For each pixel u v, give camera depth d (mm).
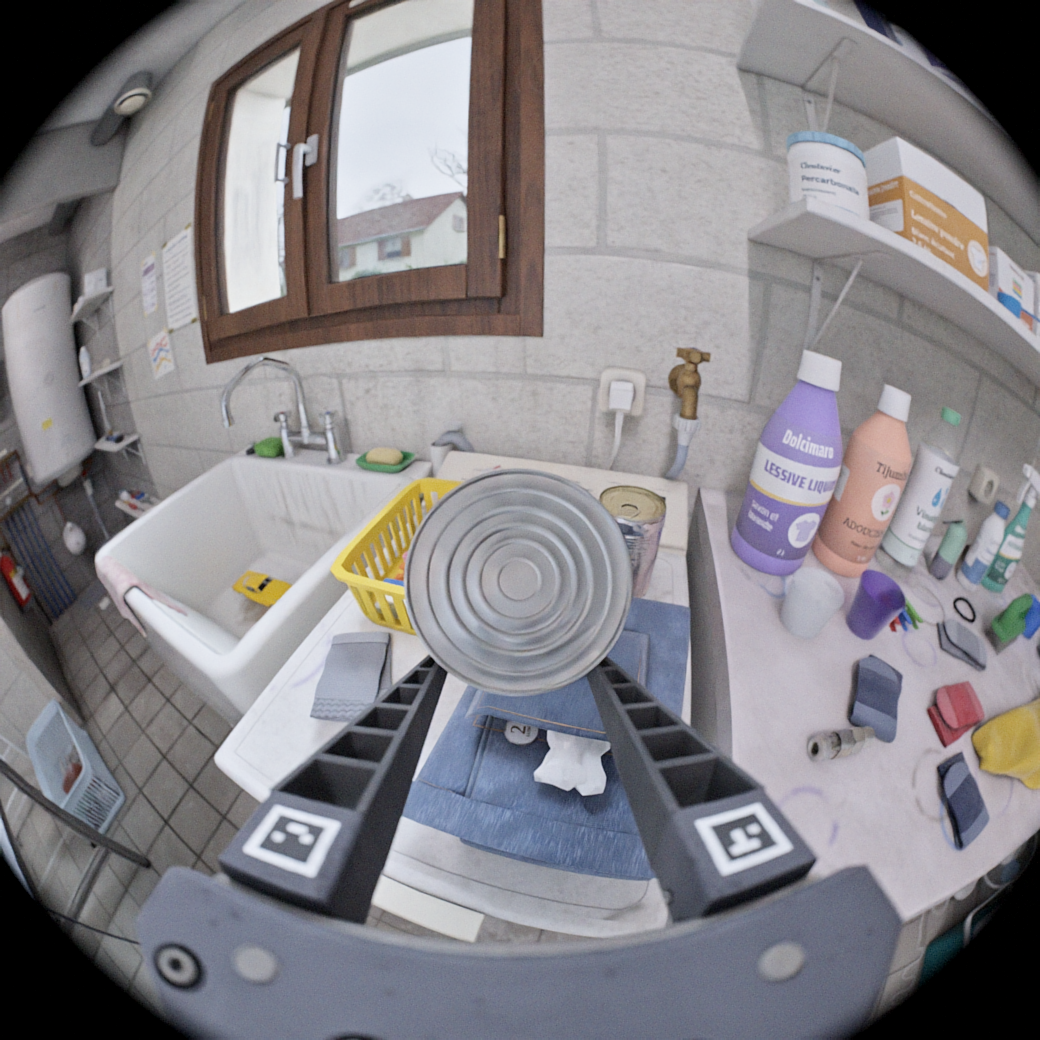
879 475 332
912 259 175
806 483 351
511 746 251
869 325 382
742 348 486
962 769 125
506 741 256
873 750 203
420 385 675
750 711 272
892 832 128
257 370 762
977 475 373
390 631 386
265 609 783
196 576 722
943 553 359
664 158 365
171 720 942
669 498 554
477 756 249
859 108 155
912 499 352
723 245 414
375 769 67
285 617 400
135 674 1056
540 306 539
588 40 255
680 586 444
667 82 278
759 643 336
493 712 252
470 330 588
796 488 360
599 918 156
